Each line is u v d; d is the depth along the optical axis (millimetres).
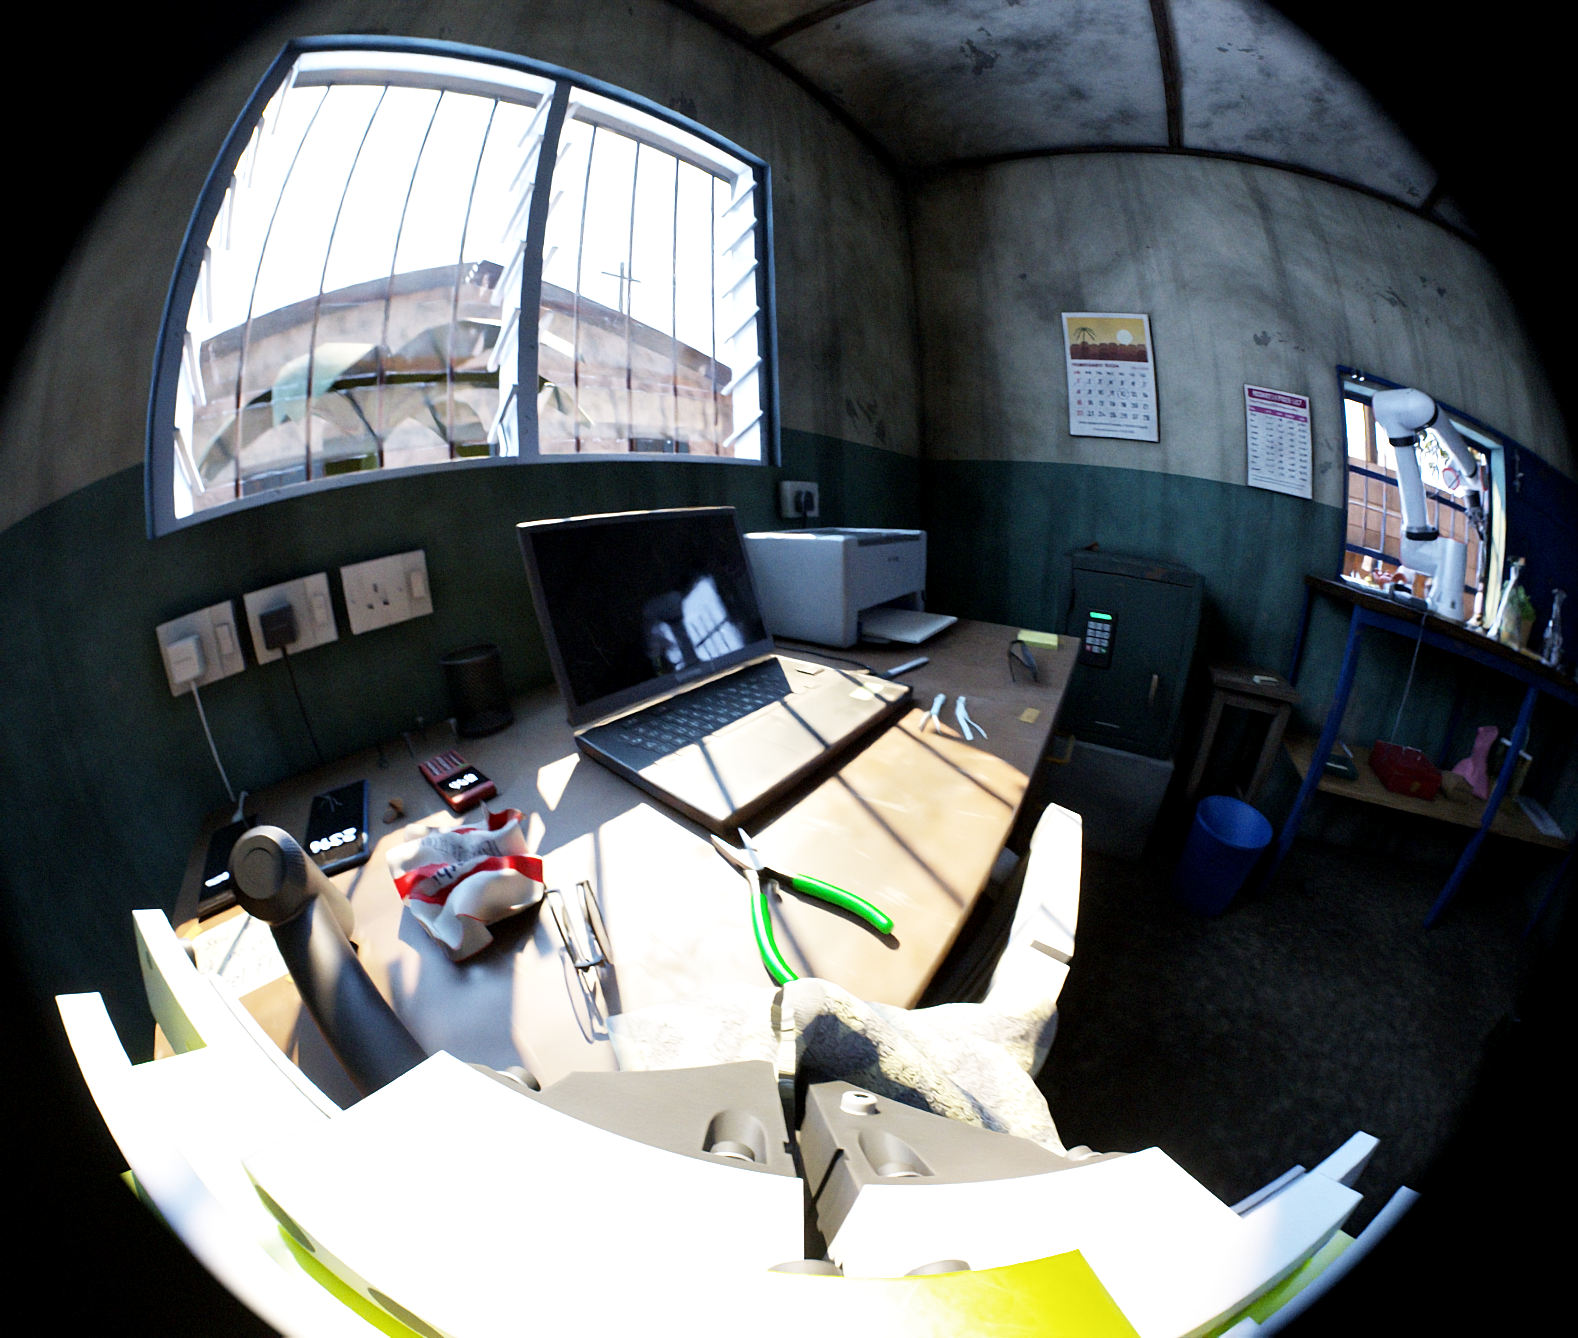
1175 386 994
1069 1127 483
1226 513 1018
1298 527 843
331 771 395
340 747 455
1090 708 1183
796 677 612
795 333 992
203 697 281
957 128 841
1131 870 1112
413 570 486
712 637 617
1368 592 553
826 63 593
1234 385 848
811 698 544
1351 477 1630
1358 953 448
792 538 773
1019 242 1108
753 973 225
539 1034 174
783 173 798
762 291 908
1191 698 1249
